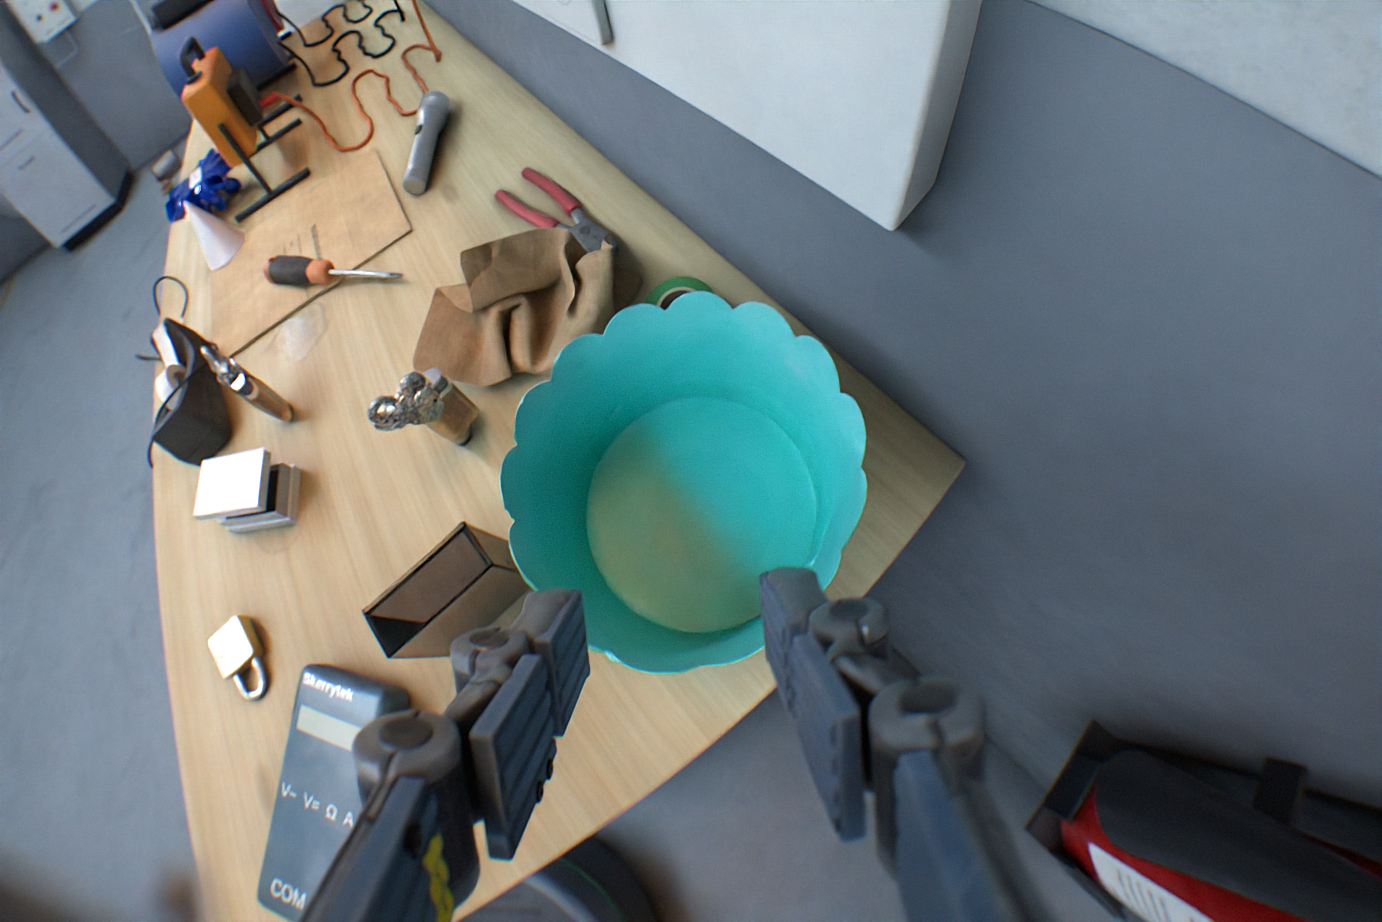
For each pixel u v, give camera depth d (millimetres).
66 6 2035
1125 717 231
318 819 154
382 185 616
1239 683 131
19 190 1927
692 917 454
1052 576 257
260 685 226
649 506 316
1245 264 104
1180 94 108
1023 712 401
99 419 1380
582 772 199
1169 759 191
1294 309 92
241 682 225
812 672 56
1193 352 130
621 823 595
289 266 495
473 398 398
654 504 316
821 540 254
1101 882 158
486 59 809
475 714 53
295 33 1172
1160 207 127
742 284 436
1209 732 155
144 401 1434
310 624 267
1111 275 155
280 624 266
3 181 1836
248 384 347
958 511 332
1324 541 89
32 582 883
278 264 498
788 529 288
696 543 293
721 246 454
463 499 337
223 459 321
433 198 587
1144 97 119
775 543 283
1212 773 155
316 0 2497
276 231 591
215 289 532
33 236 2389
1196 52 100
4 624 765
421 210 575
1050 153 160
